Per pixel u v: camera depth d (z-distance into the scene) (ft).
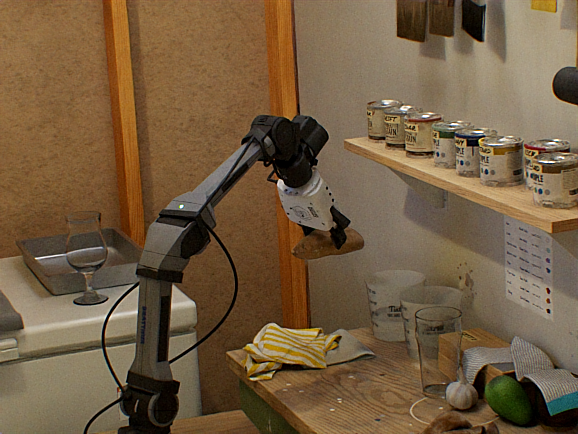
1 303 9.672
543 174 7.570
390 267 10.674
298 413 8.605
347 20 10.793
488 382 8.318
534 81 8.385
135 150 11.549
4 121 11.435
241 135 12.148
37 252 10.961
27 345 9.387
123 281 10.172
